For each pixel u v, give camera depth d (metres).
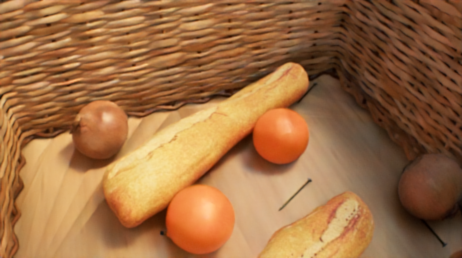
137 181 0.352
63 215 0.402
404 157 0.456
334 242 0.324
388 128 0.484
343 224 0.337
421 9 0.374
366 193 0.416
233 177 0.441
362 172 0.440
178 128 0.422
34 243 0.373
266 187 0.428
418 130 0.426
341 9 0.515
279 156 0.419
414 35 0.397
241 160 0.462
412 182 0.354
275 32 0.511
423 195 0.344
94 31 0.426
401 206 0.399
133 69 0.477
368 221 0.338
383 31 0.451
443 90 0.372
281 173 0.444
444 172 0.339
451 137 0.374
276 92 0.480
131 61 0.469
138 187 0.349
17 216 0.391
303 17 0.510
